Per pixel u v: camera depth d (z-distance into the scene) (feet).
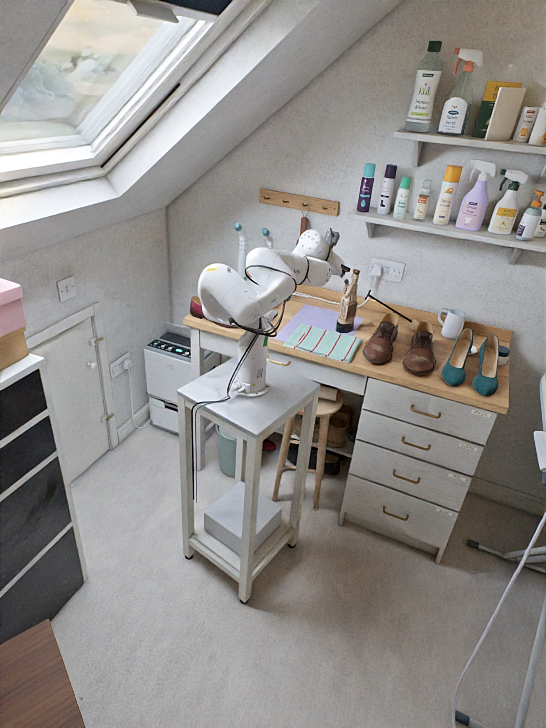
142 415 8.775
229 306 3.716
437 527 6.390
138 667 5.378
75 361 6.837
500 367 5.958
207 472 7.929
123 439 8.410
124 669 5.353
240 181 7.133
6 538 4.680
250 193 7.157
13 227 4.547
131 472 7.813
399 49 5.630
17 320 4.120
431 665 5.627
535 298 6.267
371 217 6.069
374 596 6.285
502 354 5.901
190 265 8.190
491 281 6.381
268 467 8.128
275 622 5.898
